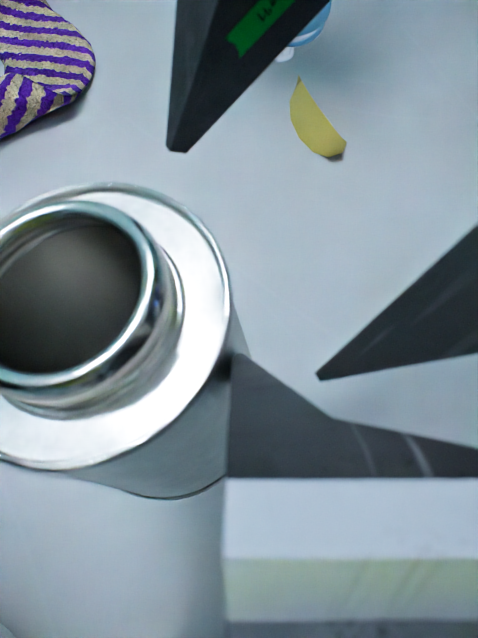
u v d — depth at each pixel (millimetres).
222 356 110
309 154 372
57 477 291
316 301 330
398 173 366
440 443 73
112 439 102
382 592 55
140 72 400
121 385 102
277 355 317
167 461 122
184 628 264
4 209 355
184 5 112
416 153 372
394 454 70
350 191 360
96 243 148
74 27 407
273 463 69
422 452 71
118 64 403
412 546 54
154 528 281
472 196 359
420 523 57
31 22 408
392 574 54
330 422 81
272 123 382
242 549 54
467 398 307
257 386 99
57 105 367
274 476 67
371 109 387
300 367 314
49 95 358
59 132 379
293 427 79
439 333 85
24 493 288
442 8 425
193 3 110
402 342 92
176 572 273
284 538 55
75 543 279
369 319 326
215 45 113
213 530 281
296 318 326
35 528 281
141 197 125
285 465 68
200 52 113
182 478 145
